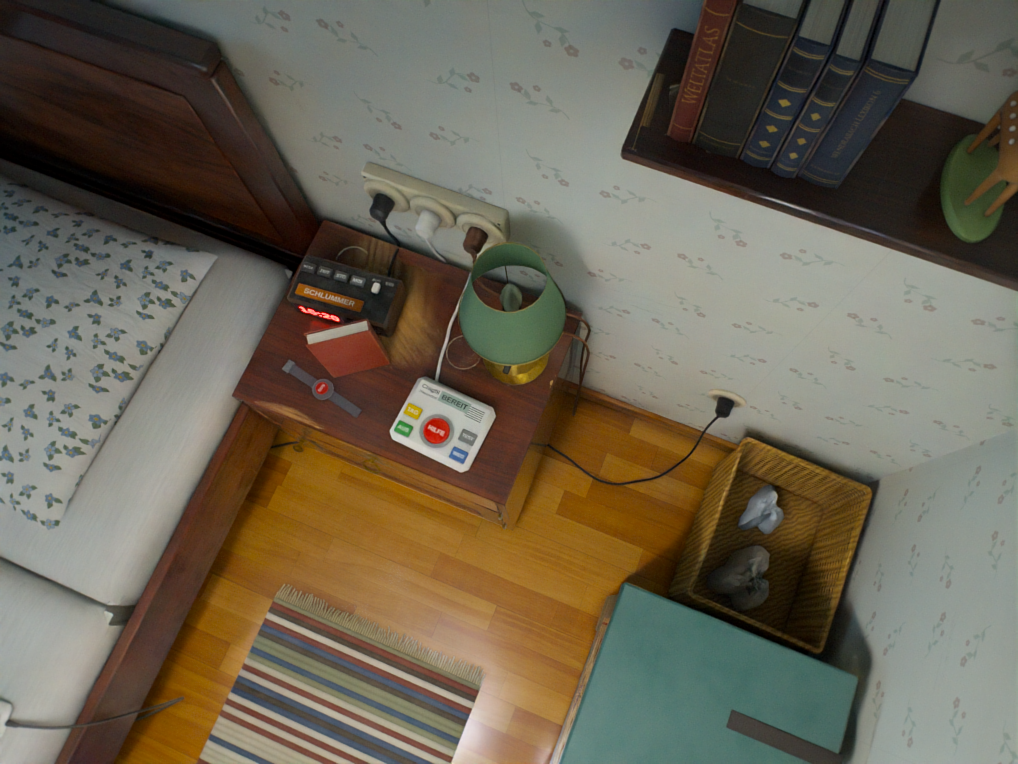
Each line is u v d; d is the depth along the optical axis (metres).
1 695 1.326
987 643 1.089
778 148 0.653
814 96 0.582
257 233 1.639
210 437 1.507
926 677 1.215
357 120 1.133
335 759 1.755
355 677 1.805
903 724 1.230
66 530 1.406
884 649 1.392
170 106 1.200
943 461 1.442
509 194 1.164
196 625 1.852
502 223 1.207
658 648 1.343
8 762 1.301
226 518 1.637
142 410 1.469
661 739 1.301
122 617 1.470
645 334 1.469
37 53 1.208
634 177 0.992
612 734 1.305
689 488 1.921
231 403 1.540
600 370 1.776
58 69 1.234
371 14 0.890
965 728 1.065
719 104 0.629
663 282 1.237
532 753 1.756
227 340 1.510
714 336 1.355
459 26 0.850
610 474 1.935
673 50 0.722
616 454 1.949
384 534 1.904
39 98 1.386
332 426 1.387
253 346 1.546
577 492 1.924
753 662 1.333
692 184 0.957
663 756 1.294
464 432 1.337
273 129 1.269
